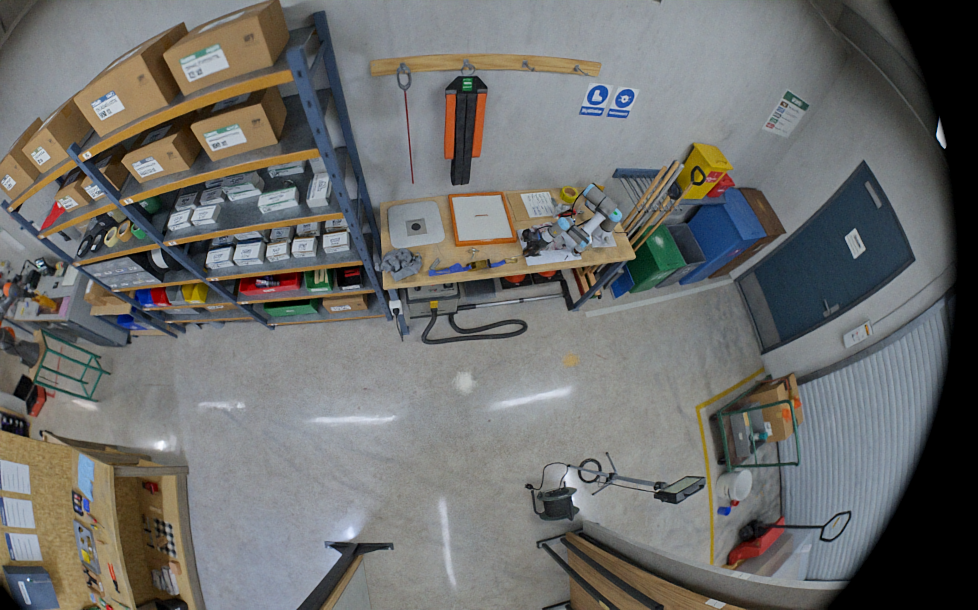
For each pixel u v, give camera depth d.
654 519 1.416
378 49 1.021
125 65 0.504
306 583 1.324
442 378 2.151
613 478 1.395
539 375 2.123
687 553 1.154
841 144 0.788
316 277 1.913
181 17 0.692
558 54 1.068
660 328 2.227
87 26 0.498
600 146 1.554
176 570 1.057
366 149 1.470
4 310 0.848
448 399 2.071
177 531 1.295
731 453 1.400
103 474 0.927
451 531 1.580
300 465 1.823
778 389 1.301
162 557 1.121
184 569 1.113
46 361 2.016
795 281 1.563
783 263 1.717
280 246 1.557
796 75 0.798
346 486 1.756
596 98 1.262
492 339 2.285
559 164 1.677
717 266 2.086
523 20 0.938
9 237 1.174
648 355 2.119
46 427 1.559
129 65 0.510
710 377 1.936
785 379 1.323
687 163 1.578
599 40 0.988
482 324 2.350
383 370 2.192
